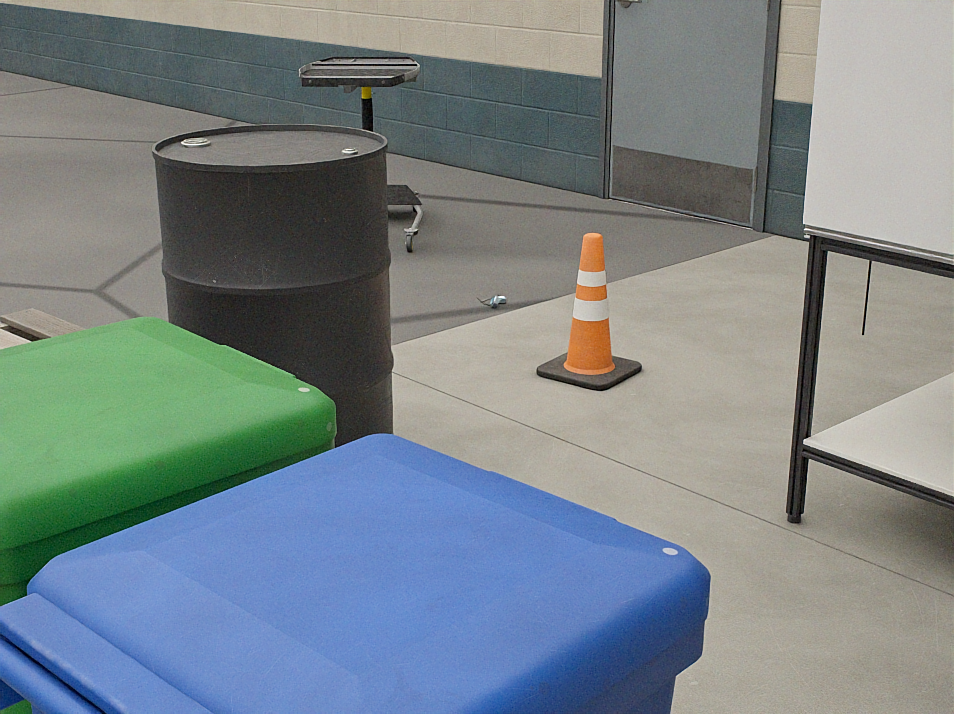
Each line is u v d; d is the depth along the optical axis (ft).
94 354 5.622
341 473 4.444
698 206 20.338
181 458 4.811
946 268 8.931
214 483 4.951
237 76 29.224
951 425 10.417
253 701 3.245
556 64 21.891
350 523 4.087
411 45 24.545
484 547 3.932
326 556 3.882
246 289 9.970
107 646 3.575
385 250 10.679
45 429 4.826
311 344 10.215
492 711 3.277
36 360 5.552
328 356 10.316
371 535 4.009
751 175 19.457
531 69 22.359
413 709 3.197
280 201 9.771
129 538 4.048
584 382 13.319
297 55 27.337
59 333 9.820
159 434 4.853
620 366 13.745
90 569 3.865
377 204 10.386
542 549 3.918
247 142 10.869
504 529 4.044
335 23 26.121
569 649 3.509
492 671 3.361
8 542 4.414
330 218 9.973
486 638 3.479
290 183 9.745
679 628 3.844
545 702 3.405
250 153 10.396
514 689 3.347
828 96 9.237
